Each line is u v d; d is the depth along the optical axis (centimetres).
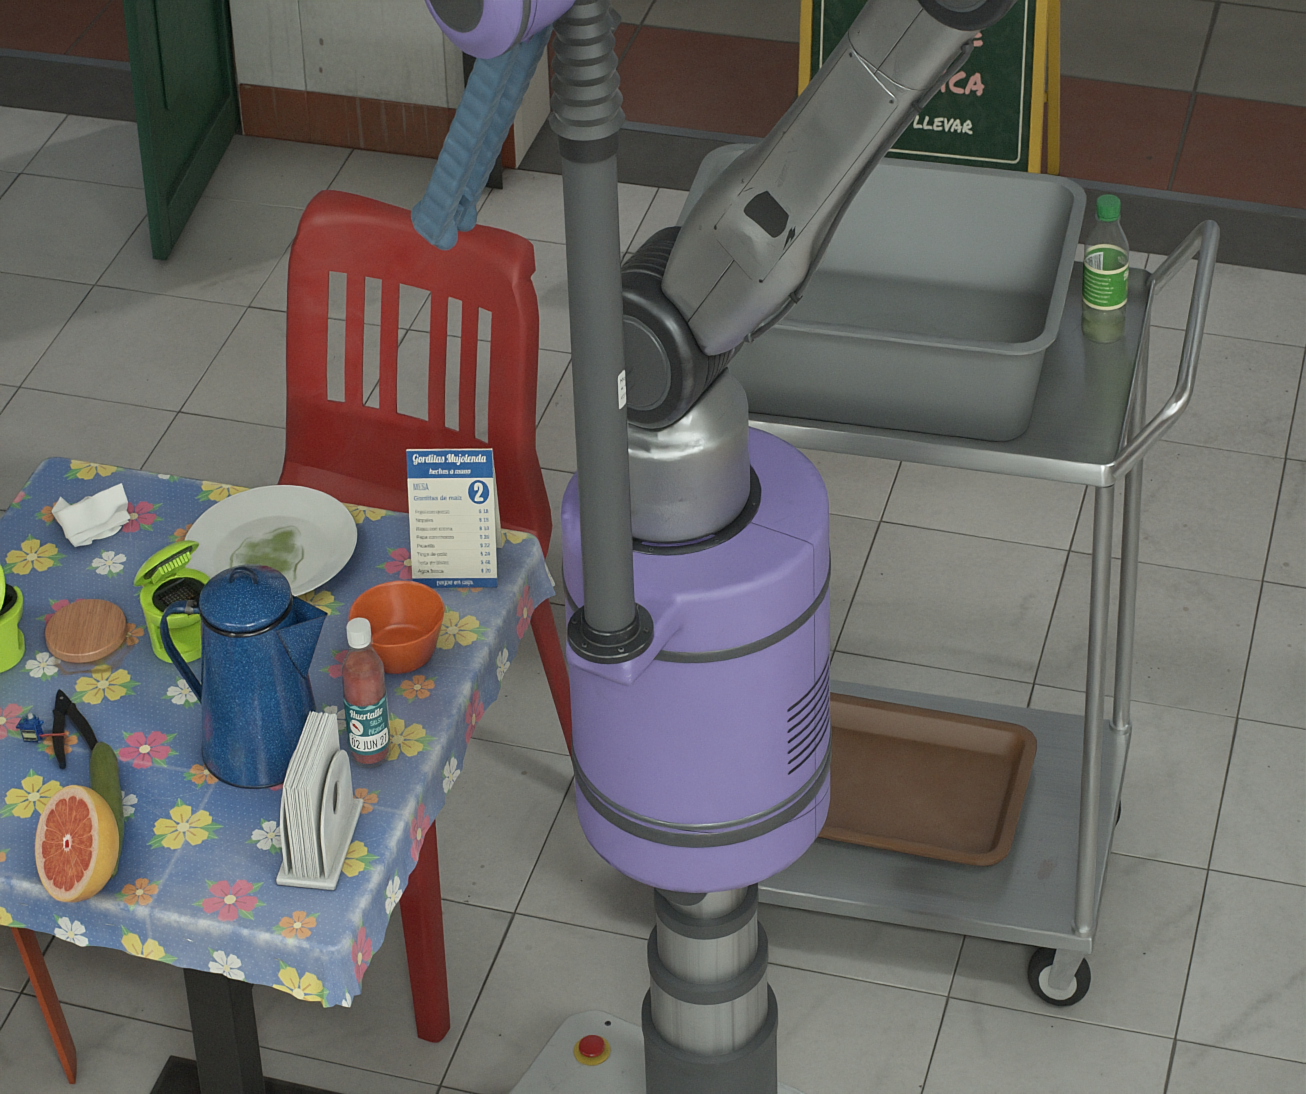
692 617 315.0
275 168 611.1
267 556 376.6
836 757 443.1
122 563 377.8
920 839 429.1
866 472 524.6
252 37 610.3
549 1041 388.7
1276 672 479.7
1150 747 467.2
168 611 342.1
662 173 603.7
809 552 319.1
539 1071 384.6
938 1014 425.7
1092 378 396.3
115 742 351.6
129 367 557.9
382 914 334.7
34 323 570.8
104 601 370.0
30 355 562.4
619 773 328.5
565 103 279.1
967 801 434.8
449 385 549.5
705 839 328.7
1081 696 477.1
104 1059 424.4
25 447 539.6
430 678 358.6
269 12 606.4
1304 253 573.6
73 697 358.1
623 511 301.0
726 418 318.0
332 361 556.8
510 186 602.1
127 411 547.0
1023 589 498.2
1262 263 571.3
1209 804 456.8
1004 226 409.1
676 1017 352.6
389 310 432.2
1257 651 483.9
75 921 333.5
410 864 341.9
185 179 590.9
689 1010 351.1
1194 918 438.2
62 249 590.7
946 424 385.9
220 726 342.6
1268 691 476.2
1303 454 524.1
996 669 482.9
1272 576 498.5
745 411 320.3
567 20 275.2
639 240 584.8
